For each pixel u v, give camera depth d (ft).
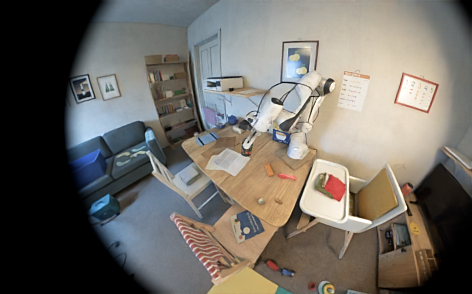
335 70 2.499
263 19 2.770
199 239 0.953
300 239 2.535
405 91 1.766
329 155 3.451
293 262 1.891
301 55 2.732
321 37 2.325
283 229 2.847
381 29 1.576
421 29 1.066
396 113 2.054
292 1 2.189
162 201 2.701
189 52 5.528
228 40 3.696
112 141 2.284
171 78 4.793
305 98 1.912
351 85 2.426
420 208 1.578
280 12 2.469
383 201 1.354
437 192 1.203
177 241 1.743
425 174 1.867
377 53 1.847
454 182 0.849
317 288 1.189
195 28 4.464
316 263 1.821
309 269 1.684
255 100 4.125
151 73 3.668
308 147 3.523
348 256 1.848
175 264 1.149
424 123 1.681
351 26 1.883
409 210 1.635
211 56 4.959
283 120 1.839
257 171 2.504
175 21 3.724
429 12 0.782
